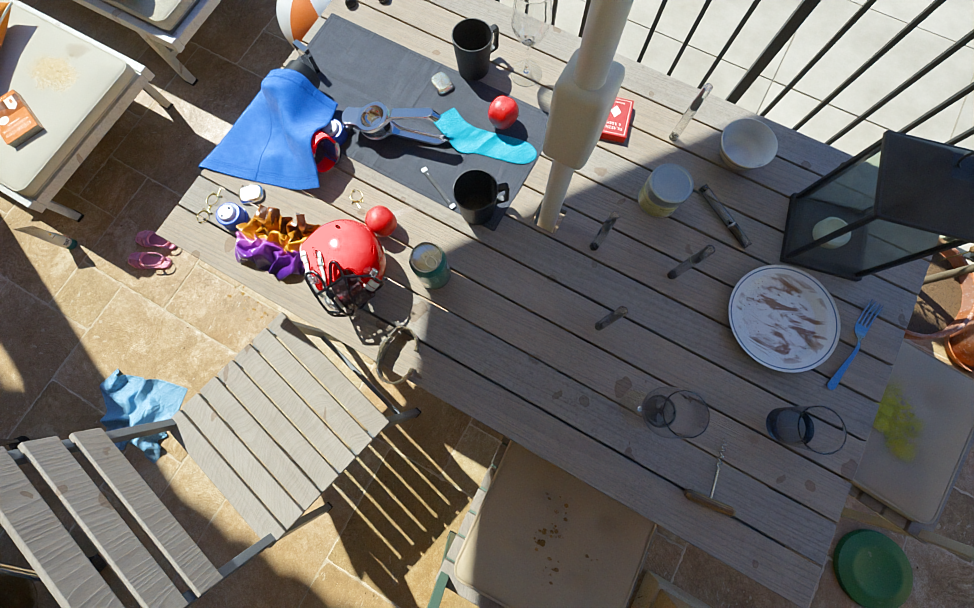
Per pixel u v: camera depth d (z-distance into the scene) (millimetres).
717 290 800
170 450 1475
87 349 1560
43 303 1604
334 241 701
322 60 929
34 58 1413
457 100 901
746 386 761
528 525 944
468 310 803
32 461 733
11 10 1469
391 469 1445
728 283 803
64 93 1384
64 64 1403
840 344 773
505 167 864
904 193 591
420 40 938
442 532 1398
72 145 1381
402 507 1418
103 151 1740
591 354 779
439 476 1437
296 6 1535
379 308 808
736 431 744
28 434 1498
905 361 1004
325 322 804
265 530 991
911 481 945
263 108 886
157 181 1705
